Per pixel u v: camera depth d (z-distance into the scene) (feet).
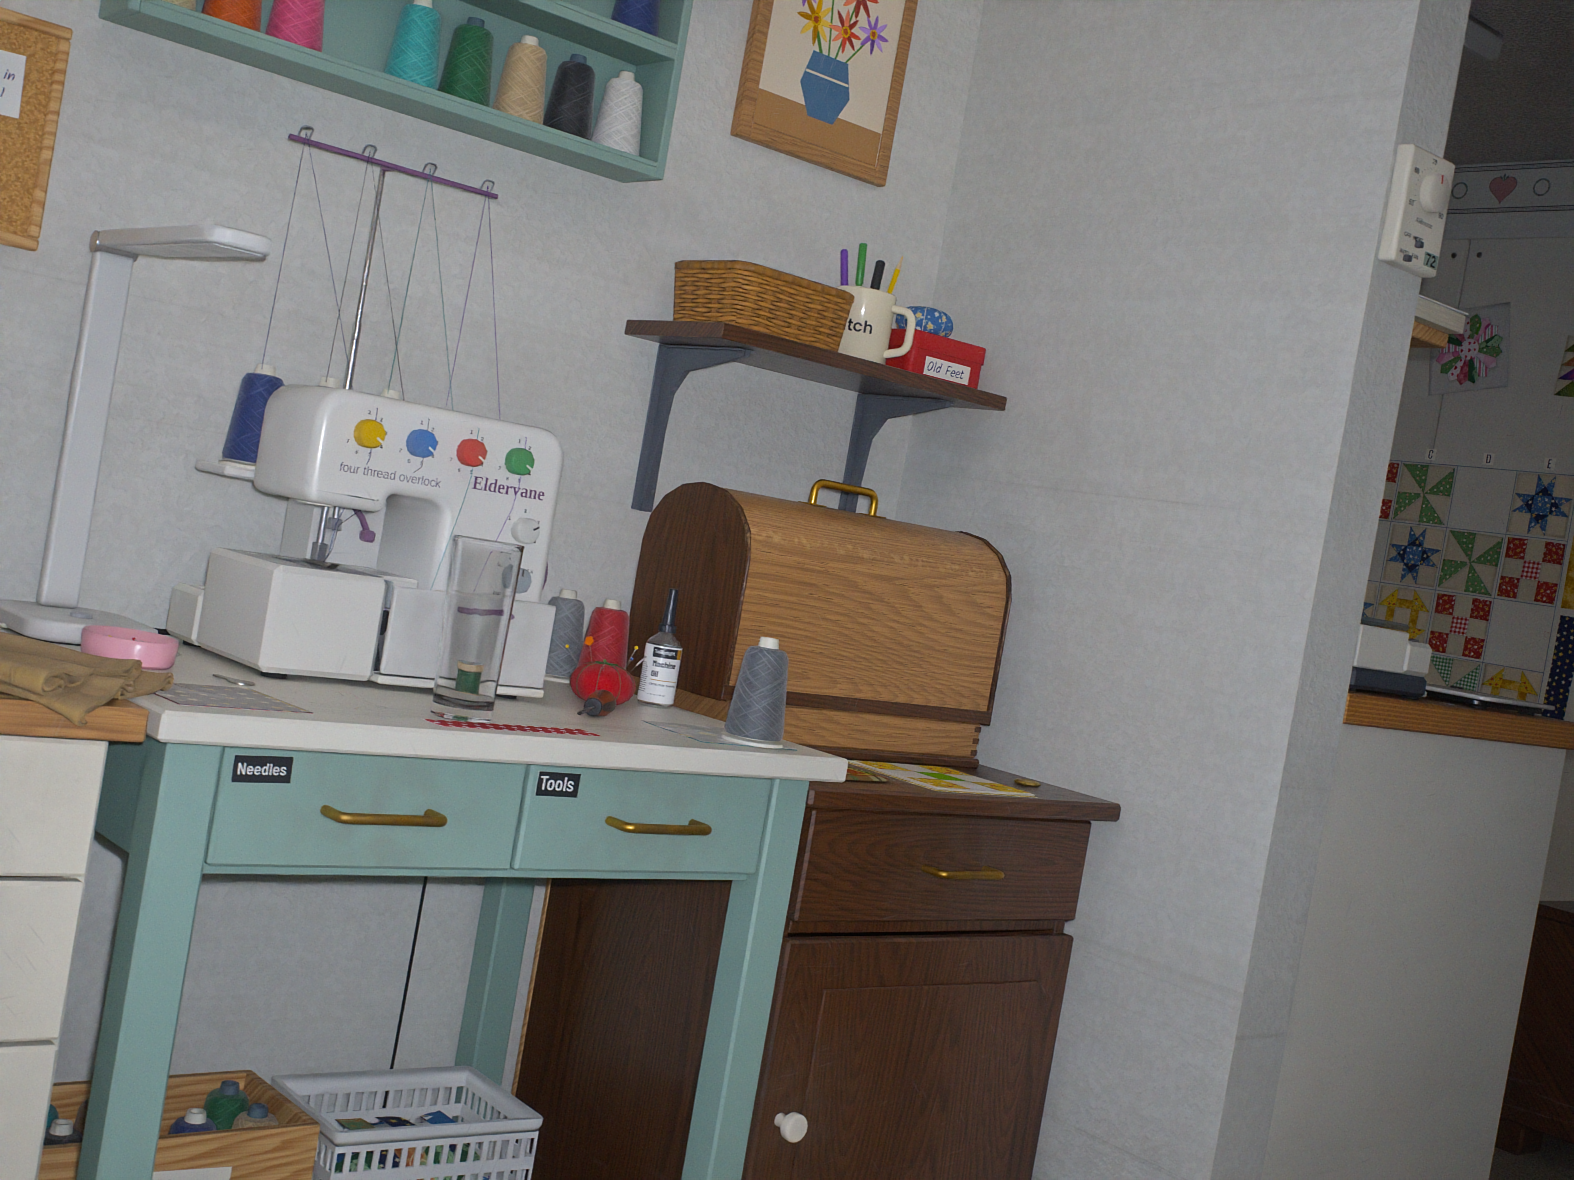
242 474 5.871
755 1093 6.012
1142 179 7.553
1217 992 6.820
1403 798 7.384
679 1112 6.578
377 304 6.684
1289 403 6.878
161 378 6.216
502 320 7.020
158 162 6.118
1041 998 7.123
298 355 6.516
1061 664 7.584
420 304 6.793
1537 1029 11.930
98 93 5.967
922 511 8.319
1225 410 7.099
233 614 5.618
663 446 7.574
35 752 4.367
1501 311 16.657
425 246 6.776
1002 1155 7.069
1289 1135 7.167
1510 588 16.284
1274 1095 6.948
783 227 7.828
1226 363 7.121
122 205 6.061
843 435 8.192
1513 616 16.239
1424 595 16.916
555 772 5.357
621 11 6.990
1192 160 7.365
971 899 6.797
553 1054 7.217
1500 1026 8.132
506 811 5.269
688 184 7.488
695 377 7.634
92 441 5.806
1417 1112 7.768
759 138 7.618
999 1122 7.033
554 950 7.295
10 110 5.764
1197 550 7.123
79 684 4.453
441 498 5.816
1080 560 7.571
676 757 5.504
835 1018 6.406
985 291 8.174
